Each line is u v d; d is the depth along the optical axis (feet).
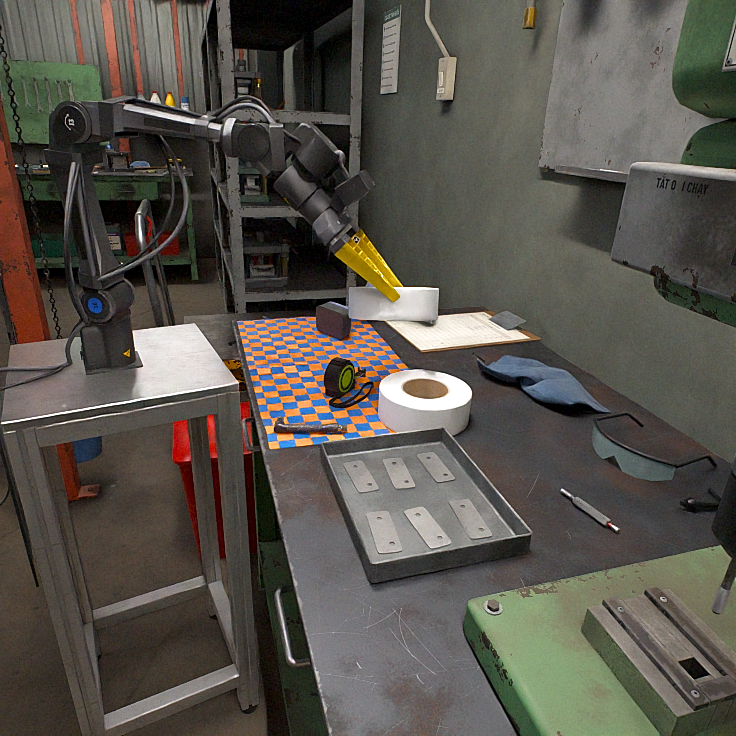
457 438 2.980
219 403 3.214
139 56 15.878
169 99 15.765
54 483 3.955
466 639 1.810
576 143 4.005
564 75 4.068
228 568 3.801
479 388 3.564
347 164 10.016
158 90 16.370
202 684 4.053
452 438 2.787
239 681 4.158
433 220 6.641
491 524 2.322
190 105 16.750
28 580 5.478
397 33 7.185
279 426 2.927
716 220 0.915
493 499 2.424
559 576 2.083
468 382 3.642
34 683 4.496
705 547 2.262
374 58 8.159
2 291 6.677
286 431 2.940
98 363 3.282
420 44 6.574
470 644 1.779
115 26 15.451
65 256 2.746
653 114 3.327
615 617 1.592
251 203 8.590
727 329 3.044
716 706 1.373
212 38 10.348
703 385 3.221
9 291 5.548
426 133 6.623
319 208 2.832
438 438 2.899
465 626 1.794
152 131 2.793
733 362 3.026
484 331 4.519
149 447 7.753
